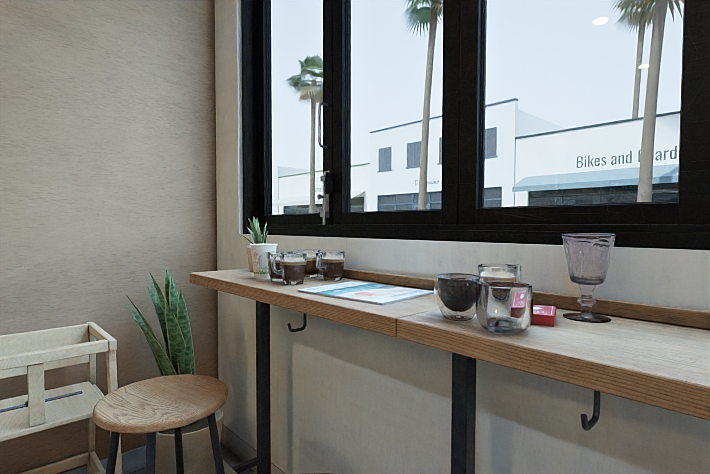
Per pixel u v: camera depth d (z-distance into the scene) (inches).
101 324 70.38
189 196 79.86
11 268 62.14
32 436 64.43
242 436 77.87
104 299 70.58
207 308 82.93
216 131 82.87
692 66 30.68
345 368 55.74
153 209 75.50
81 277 68.23
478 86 43.77
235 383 79.44
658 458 30.33
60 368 66.64
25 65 62.57
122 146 71.77
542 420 36.49
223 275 55.88
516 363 23.69
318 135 60.92
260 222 76.92
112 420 38.64
